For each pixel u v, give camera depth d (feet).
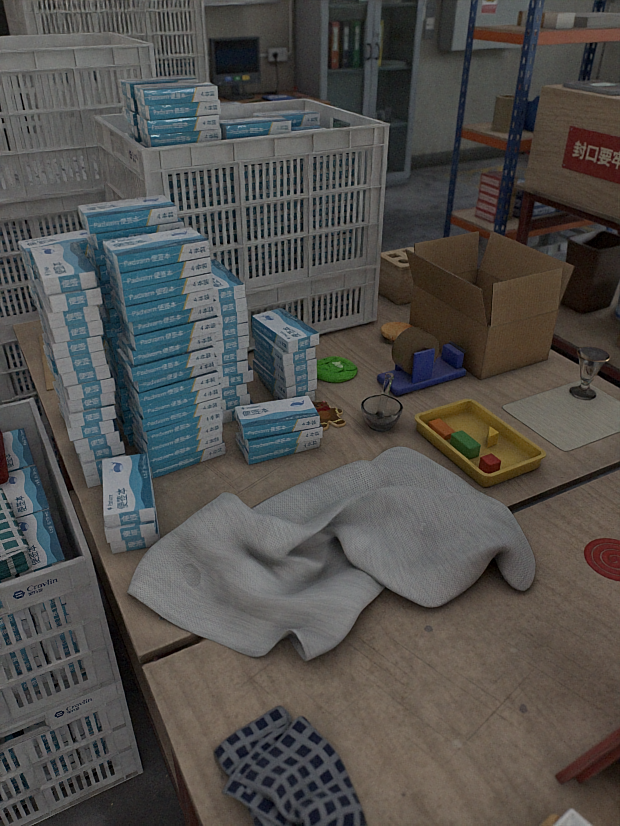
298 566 3.477
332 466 4.398
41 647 4.402
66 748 4.650
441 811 2.599
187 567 3.532
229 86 17.005
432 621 3.356
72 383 3.814
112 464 3.957
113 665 4.424
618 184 8.378
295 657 3.178
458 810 2.603
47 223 7.186
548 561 3.699
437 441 4.522
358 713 2.940
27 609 3.894
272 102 6.070
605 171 8.483
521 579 3.500
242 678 3.083
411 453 4.333
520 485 4.243
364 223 5.610
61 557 4.063
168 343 3.870
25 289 6.308
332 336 5.953
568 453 4.525
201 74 9.091
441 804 2.621
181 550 3.572
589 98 8.427
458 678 3.087
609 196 8.535
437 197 18.300
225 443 4.607
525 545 3.618
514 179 10.600
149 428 4.082
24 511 4.405
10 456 4.900
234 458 4.466
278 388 4.978
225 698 2.998
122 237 3.838
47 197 5.978
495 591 3.519
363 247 5.725
